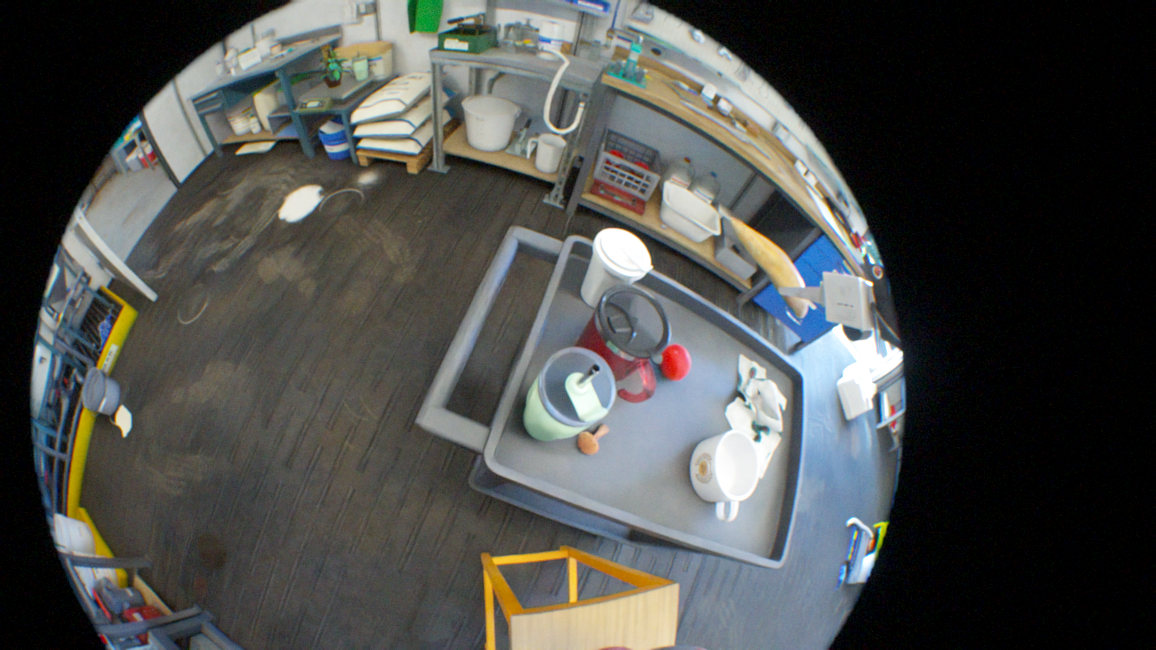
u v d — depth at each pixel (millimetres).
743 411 557
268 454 1288
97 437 1239
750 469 472
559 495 468
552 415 383
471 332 547
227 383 1365
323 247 1572
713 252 1468
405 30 1146
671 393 563
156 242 1643
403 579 1181
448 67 1420
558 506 1099
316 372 1390
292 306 1475
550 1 669
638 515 504
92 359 1224
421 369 1405
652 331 431
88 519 1044
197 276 1535
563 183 1534
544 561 1214
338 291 1499
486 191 1701
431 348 1430
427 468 1300
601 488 516
